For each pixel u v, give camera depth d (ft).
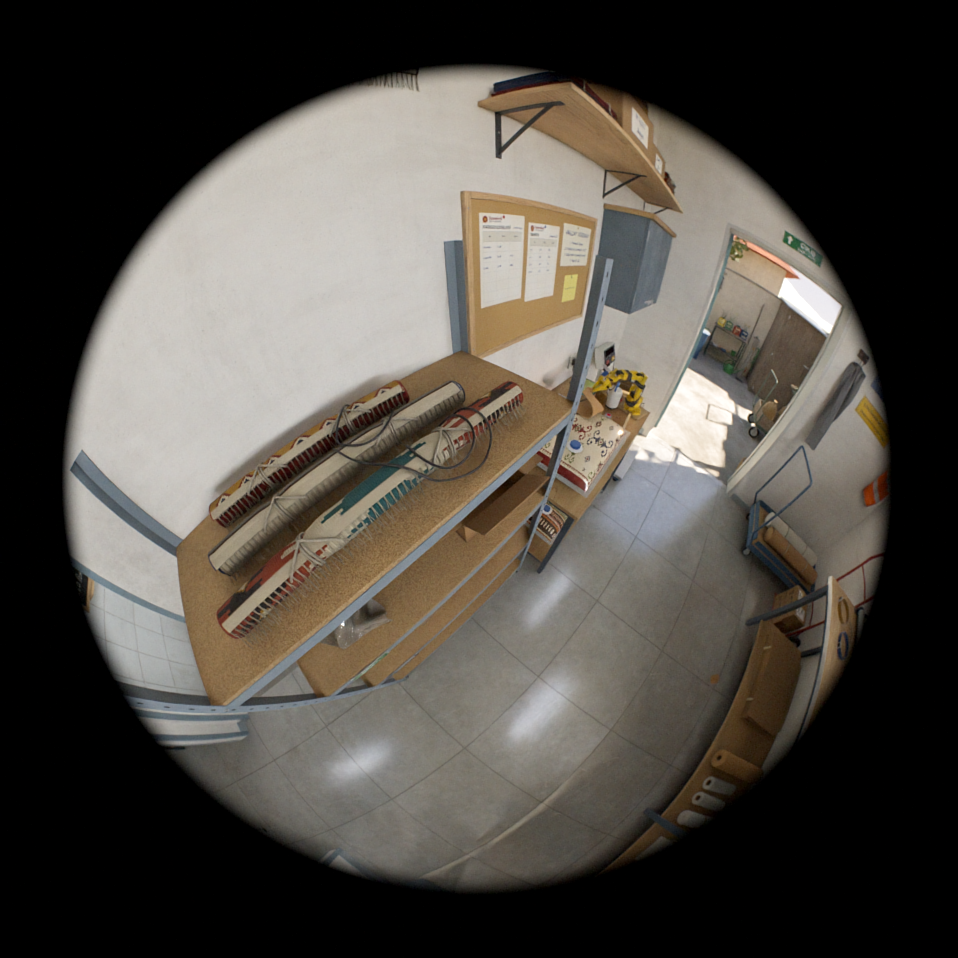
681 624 4.210
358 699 3.629
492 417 1.634
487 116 0.779
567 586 5.030
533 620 4.649
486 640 4.446
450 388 1.737
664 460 7.060
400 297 1.710
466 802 2.389
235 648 0.851
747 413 9.045
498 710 3.609
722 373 11.547
